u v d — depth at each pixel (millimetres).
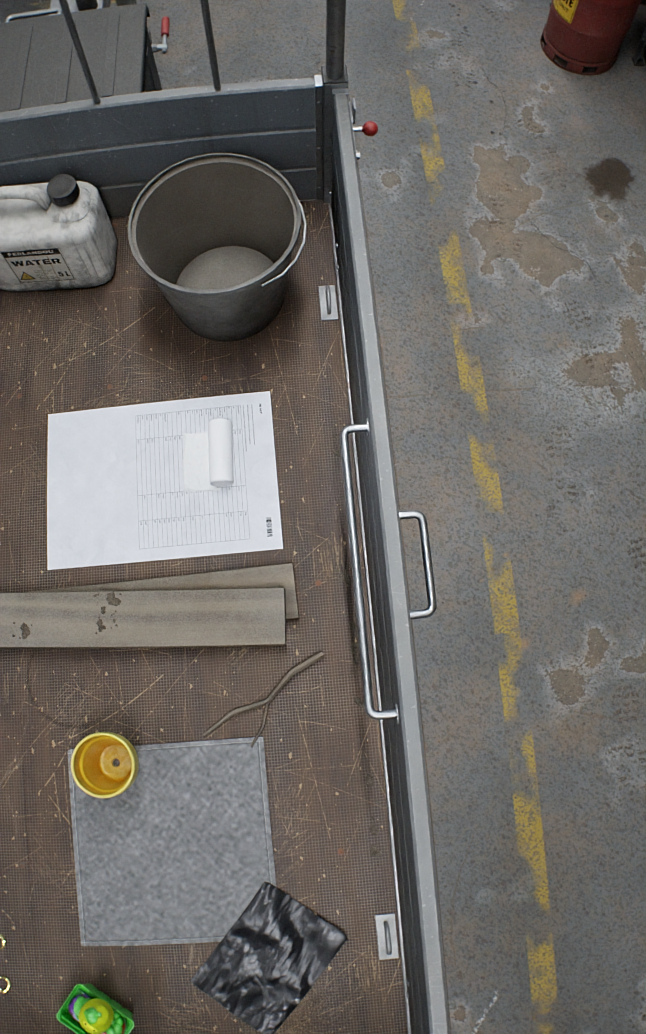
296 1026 1113
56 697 1250
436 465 1947
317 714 1251
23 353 1418
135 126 1254
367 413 1084
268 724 1245
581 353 2038
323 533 1331
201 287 1453
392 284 2084
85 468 1356
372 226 2135
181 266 1450
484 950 1637
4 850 1179
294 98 1232
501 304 2073
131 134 1272
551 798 1733
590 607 1855
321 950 1142
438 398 1995
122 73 1368
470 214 2152
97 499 1341
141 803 1202
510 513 1916
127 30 1402
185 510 1338
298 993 1124
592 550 1893
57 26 1408
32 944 1138
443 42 2346
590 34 2151
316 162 1401
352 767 1228
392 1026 1115
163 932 1147
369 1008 1123
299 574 1312
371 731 1244
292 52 2322
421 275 2093
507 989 1612
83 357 1416
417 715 942
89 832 1187
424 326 2051
